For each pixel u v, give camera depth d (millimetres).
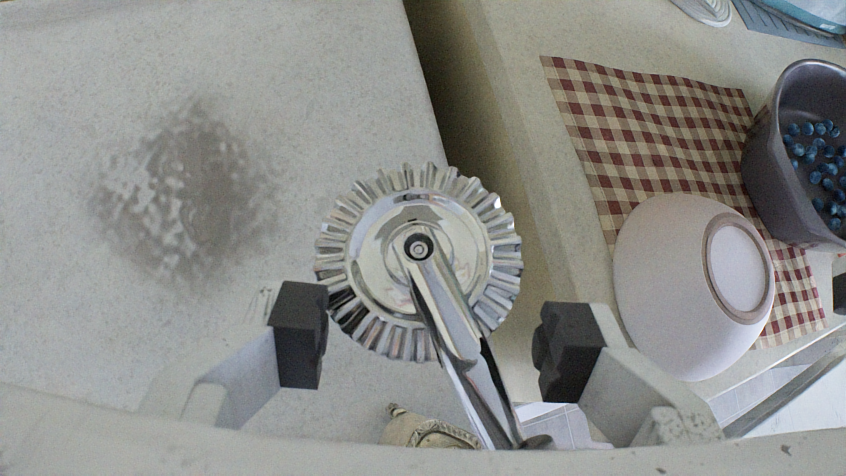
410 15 627
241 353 84
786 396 422
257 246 351
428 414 343
